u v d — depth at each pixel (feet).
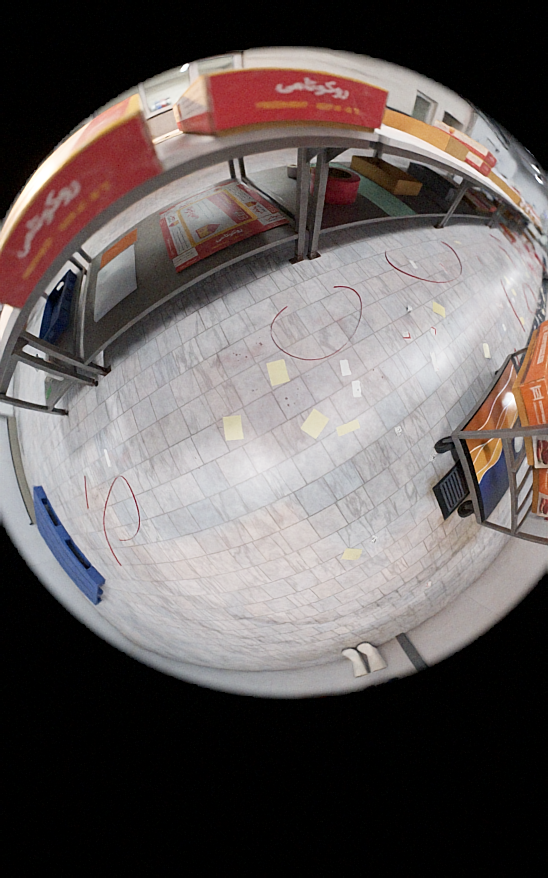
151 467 2.677
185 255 2.817
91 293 2.762
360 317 3.291
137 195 0.675
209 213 3.142
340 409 2.952
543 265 5.892
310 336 3.230
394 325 3.302
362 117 0.510
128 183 0.453
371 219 3.123
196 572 2.171
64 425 2.732
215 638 1.424
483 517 1.745
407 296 3.474
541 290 4.400
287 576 2.234
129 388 3.001
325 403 2.974
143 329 3.286
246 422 2.902
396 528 2.437
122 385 3.013
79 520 2.104
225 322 3.292
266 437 2.852
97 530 2.138
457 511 2.347
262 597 2.066
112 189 0.411
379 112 0.431
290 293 3.430
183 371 3.084
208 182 4.813
